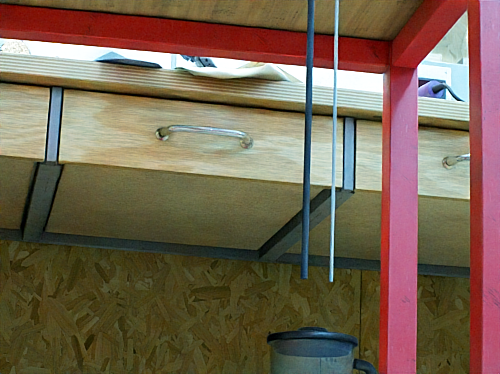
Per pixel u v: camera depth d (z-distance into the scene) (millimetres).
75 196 2158
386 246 1672
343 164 2005
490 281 1302
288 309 2573
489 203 1322
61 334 2468
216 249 2502
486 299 1296
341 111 2002
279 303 2572
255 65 1961
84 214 2277
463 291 2659
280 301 2574
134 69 1930
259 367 2532
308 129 1271
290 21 1689
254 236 2388
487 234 1314
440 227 2267
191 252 2491
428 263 2560
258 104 1986
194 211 2224
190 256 2559
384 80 1749
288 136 1993
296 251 2497
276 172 1974
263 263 2586
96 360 2470
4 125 1905
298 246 2454
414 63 1711
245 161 1968
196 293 2543
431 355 2611
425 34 1611
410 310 1645
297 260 2531
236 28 1703
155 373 2487
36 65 1900
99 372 2465
